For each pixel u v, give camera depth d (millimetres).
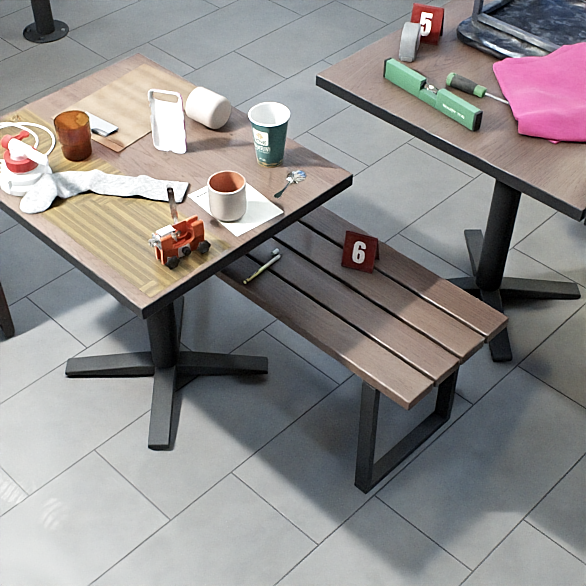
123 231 2050
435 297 2296
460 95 2348
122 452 2530
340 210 3242
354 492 2440
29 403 2648
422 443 2547
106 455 2523
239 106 3690
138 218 2081
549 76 2351
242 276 2349
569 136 2198
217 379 2709
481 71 2428
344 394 2670
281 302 2284
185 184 2154
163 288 1925
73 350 2789
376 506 2411
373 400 2182
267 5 4261
